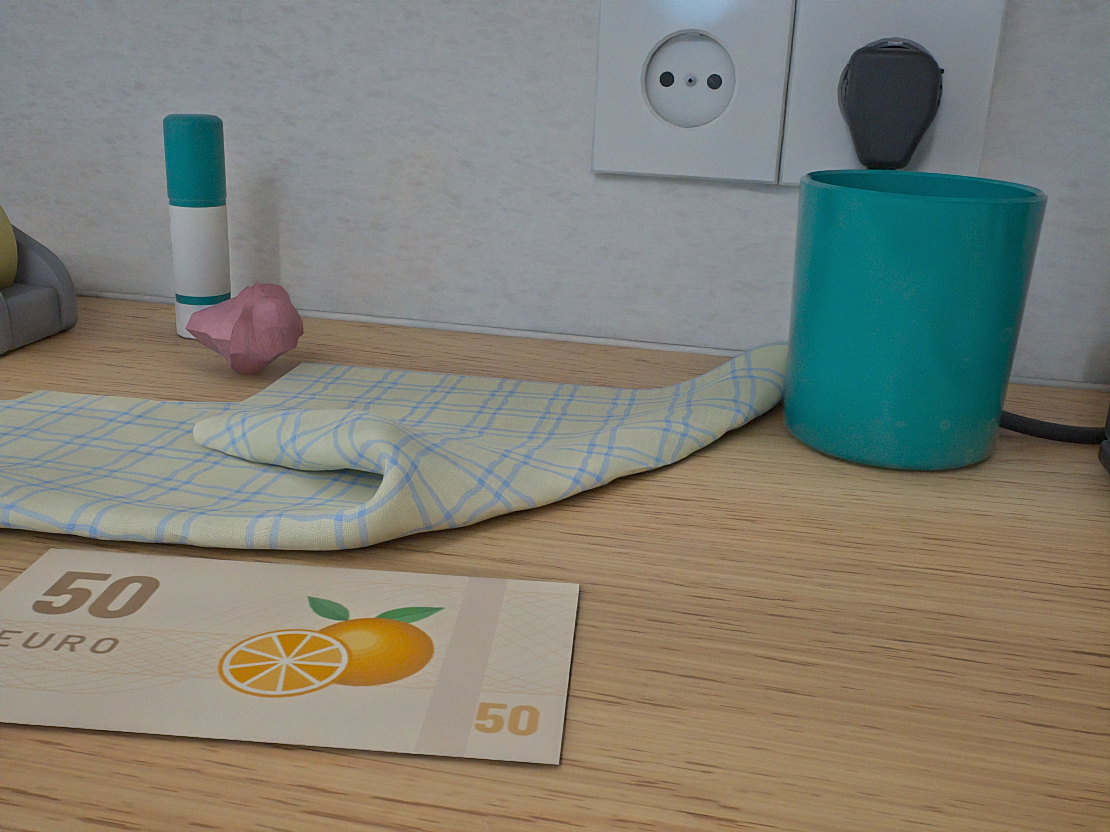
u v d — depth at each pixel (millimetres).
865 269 367
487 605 280
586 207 529
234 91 547
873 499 362
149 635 260
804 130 490
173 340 507
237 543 301
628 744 230
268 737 224
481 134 529
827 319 382
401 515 304
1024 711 248
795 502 356
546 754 223
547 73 515
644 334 542
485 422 410
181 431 388
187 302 504
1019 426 423
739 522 340
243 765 218
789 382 410
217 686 241
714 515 344
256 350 444
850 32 474
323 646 258
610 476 356
